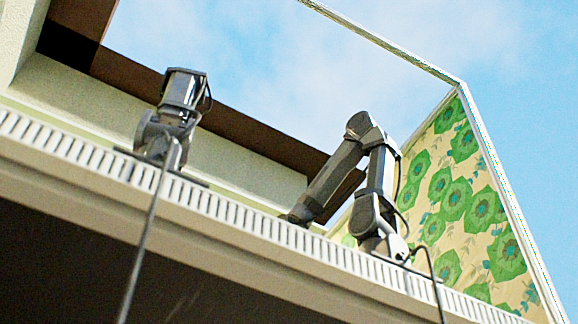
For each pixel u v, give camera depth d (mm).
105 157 655
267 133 2890
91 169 629
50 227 730
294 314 837
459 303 810
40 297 825
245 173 2784
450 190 1447
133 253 758
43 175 642
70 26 2536
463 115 1531
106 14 2495
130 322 859
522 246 1116
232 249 711
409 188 1637
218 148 2809
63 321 862
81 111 2482
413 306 773
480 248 1255
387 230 974
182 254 697
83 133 1743
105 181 639
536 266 1063
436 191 1504
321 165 3017
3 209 711
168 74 1056
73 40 2580
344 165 1183
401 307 775
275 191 2810
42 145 623
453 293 815
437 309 776
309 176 3069
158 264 771
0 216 719
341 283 745
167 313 842
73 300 827
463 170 1430
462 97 1538
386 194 1028
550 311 997
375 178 1051
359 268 752
